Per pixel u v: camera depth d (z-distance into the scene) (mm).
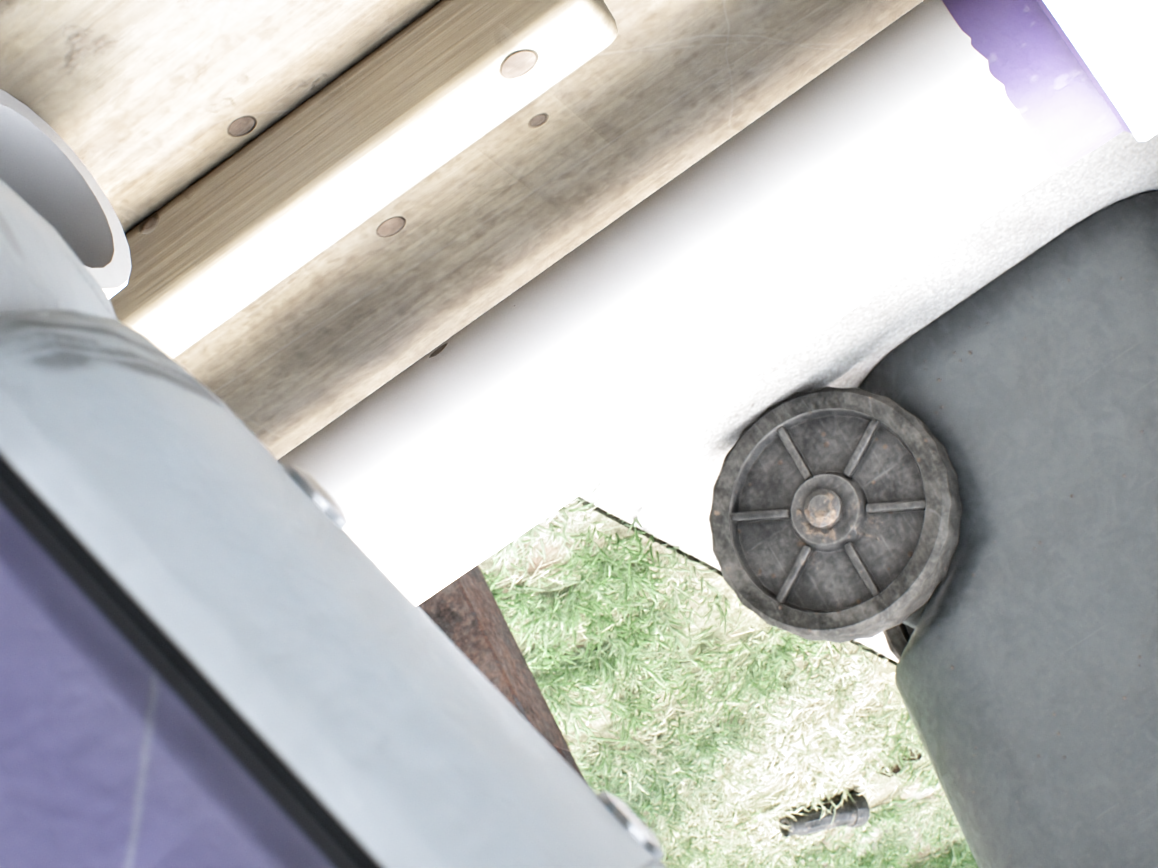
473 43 266
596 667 2786
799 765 3573
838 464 2342
